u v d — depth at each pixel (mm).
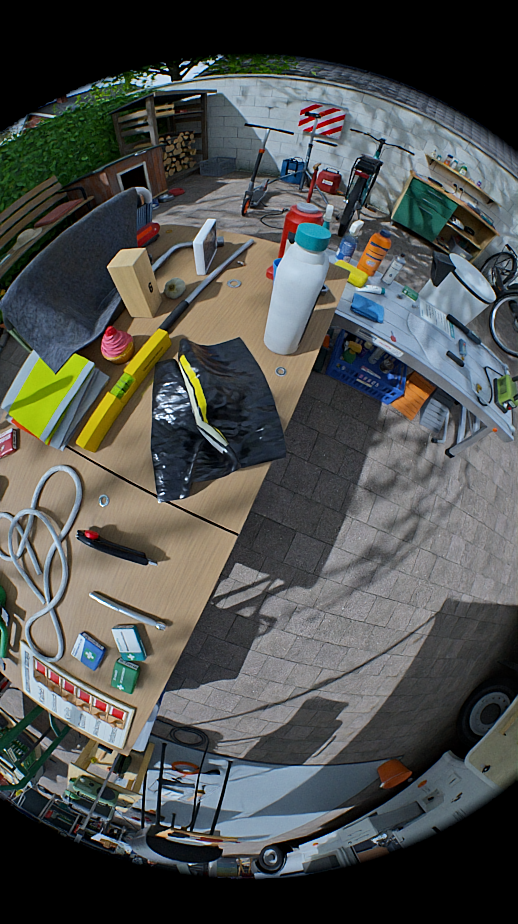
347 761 867
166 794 539
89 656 324
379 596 1108
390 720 950
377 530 1161
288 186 1728
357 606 1096
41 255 255
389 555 1143
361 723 952
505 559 1166
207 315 451
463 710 872
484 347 800
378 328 775
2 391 1174
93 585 362
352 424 1239
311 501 1168
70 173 821
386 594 1110
